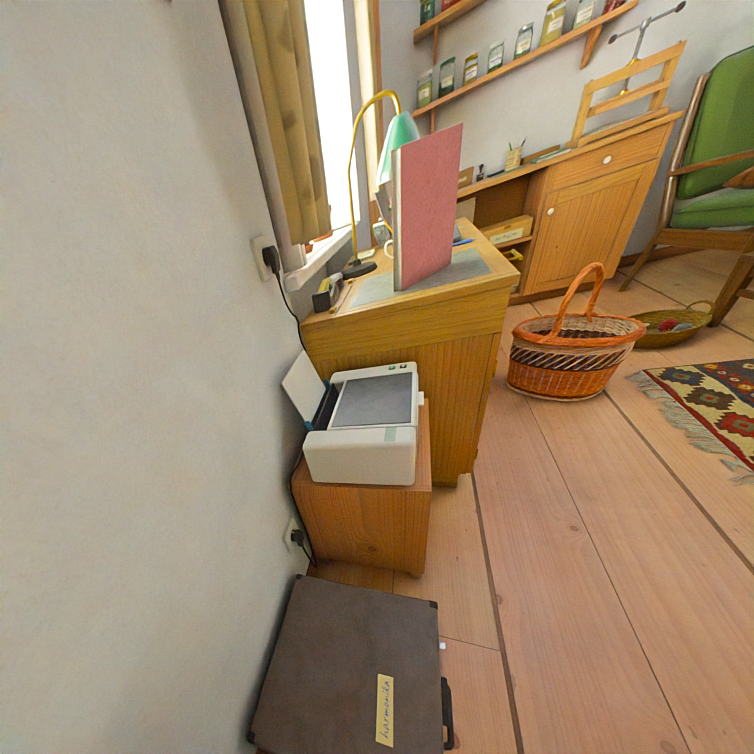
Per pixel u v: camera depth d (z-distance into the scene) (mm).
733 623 643
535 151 1834
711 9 1381
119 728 357
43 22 271
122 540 356
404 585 920
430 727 518
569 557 835
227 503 556
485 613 799
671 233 1509
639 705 599
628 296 1752
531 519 949
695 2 1382
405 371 770
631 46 1504
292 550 837
